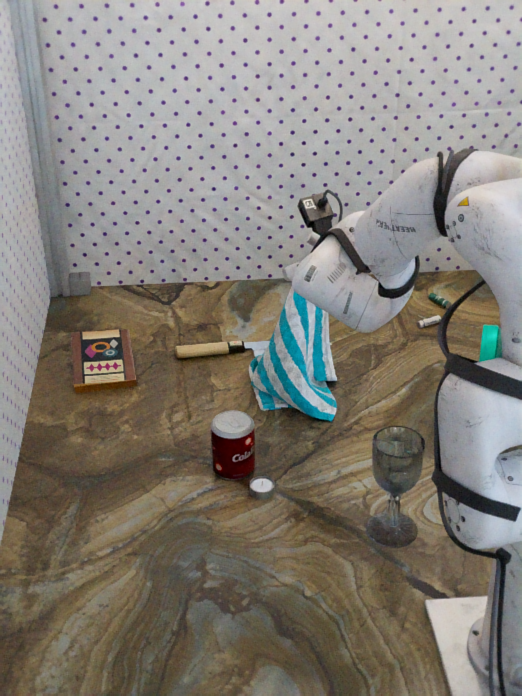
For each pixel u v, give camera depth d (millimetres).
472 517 1044
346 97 1900
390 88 1898
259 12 1804
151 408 1705
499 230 1004
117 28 1798
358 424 1664
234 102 1888
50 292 2025
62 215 1975
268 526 1456
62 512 1484
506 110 1941
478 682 1211
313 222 1509
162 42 1818
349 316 1369
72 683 1224
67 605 1330
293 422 1669
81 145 1908
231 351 1842
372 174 1989
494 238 1007
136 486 1533
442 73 1891
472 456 1023
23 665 1248
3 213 1569
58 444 1622
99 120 1885
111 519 1471
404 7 1821
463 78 1900
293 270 1522
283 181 1981
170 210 1994
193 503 1499
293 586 1356
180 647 1269
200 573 1377
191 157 1939
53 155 1899
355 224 1373
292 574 1375
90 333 1879
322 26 1826
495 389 1012
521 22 1853
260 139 1931
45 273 1979
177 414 1690
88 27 1793
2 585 1361
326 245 1368
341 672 1235
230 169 1958
